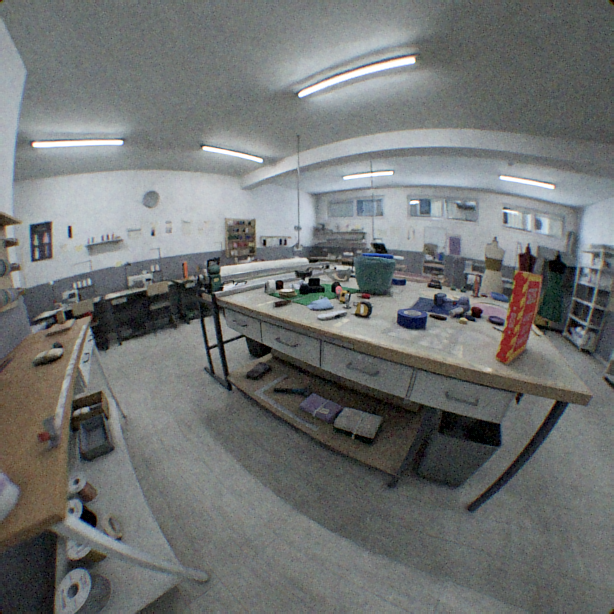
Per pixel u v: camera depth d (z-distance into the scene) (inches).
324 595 11.04
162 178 108.31
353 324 35.02
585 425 20.08
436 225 167.85
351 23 17.83
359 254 229.47
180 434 46.39
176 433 46.38
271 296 54.36
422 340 27.93
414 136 71.65
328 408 51.99
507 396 16.81
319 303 43.06
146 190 102.11
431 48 19.68
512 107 26.34
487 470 27.84
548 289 62.48
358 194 210.47
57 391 11.20
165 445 41.07
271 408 53.81
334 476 37.97
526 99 19.64
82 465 18.68
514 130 36.83
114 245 94.80
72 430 24.95
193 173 125.77
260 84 45.21
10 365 10.36
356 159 102.42
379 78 39.23
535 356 18.25
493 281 85.68
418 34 16.62
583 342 54.38
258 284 64.40
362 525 24.66
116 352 85.18
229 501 29.78
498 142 45.83
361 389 57.42
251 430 52.26
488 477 25.84
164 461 35.89
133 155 71.03
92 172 65.16
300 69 38.28
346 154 97.73
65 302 71.19
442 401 23.37
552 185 55.96
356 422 44.17
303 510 29.32
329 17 16.61
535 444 13.34
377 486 33.77
